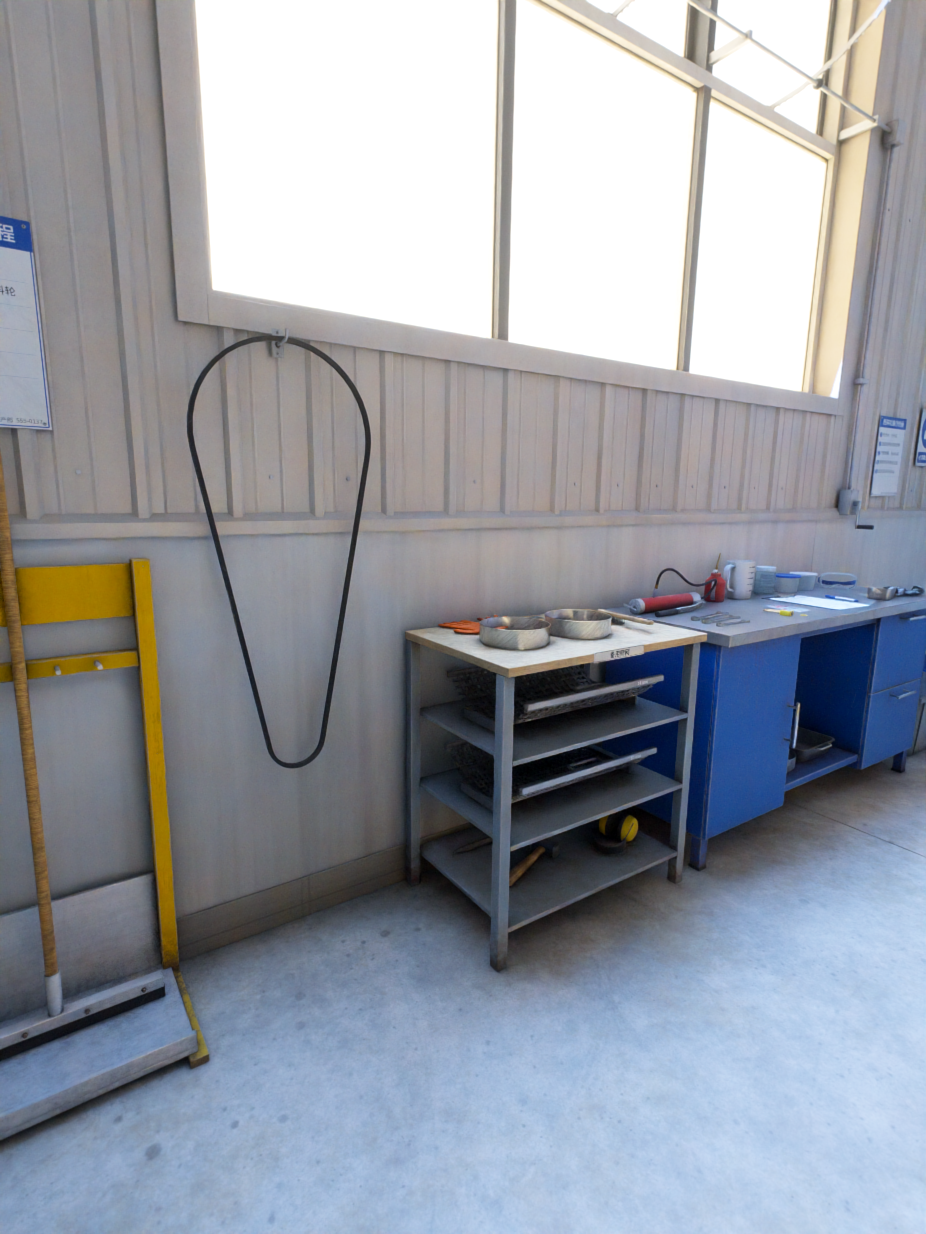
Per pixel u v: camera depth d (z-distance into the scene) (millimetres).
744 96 2707
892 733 2943
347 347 1822
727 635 2066
